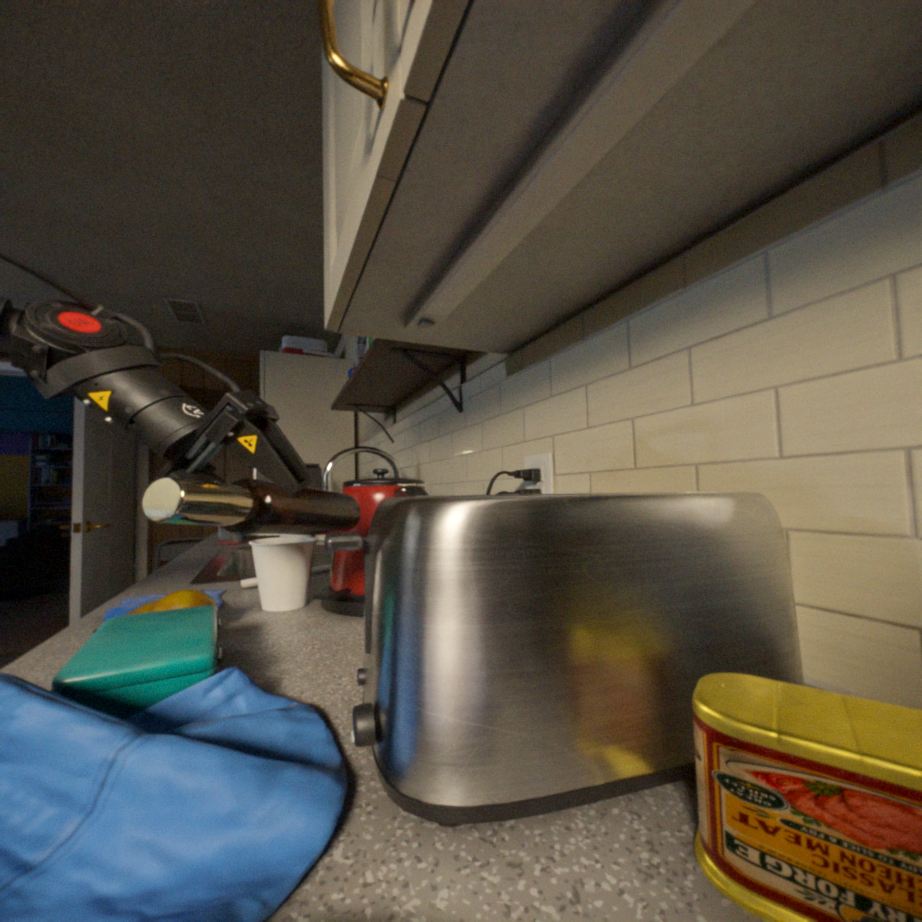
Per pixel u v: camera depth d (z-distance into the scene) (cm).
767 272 35.6
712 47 22.5
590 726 19.9
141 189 131.9
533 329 64.4
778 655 23.8
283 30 87.5
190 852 17.0
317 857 17.0
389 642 20.7
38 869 16.3
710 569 22.7
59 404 426.8
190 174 126.1
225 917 13.4
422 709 19.2
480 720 18.9
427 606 19.5
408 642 19.8
